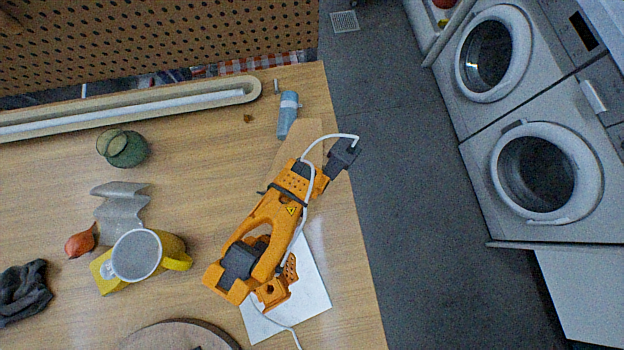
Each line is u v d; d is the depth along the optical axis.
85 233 0.479
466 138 1.452
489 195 1.310
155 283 0.478
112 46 0.491
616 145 0.737
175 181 0.536
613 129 0.738
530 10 0.943
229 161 0.549
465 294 1.284
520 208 1.081
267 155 0.553
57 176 0.540
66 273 0.483
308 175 0.319
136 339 0.421
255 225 0.280
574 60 0.824
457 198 1.428
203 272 0.484
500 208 1.249
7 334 0.452
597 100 0.746
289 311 0.451
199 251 0.495
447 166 1.483
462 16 1.289
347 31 1.770
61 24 0.428
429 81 1.652
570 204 0.863
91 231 0.496
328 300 0.457
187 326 0.430
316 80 0.609
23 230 0.506
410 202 1.421
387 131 1.548
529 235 1.104
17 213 0.516
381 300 1.277
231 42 0.538
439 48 1.515
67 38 0.455
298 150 0.494
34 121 0.564
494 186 1.210
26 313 0.439
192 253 0.494
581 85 0.781
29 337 0.451
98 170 0.543
